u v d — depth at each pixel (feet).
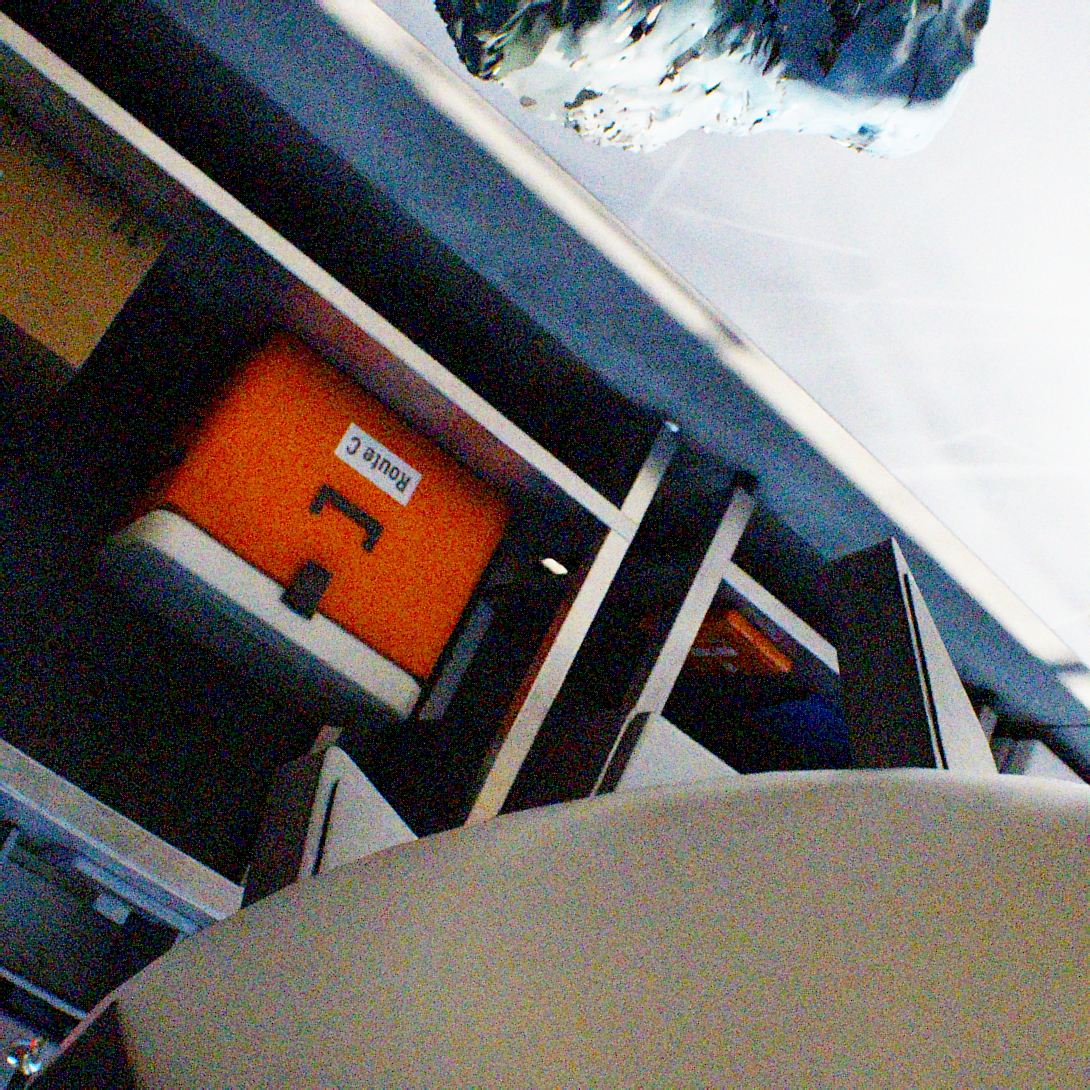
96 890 6.984
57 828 5.043
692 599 6.706
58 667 7.136
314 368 6.207
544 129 0.924
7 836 5.817
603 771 6.302
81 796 4.947
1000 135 0.769
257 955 0.182
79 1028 0.205
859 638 0.251
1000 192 0.808
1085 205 0.787
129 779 7.312
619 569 7.332
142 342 6.880
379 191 6.184
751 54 0.643
